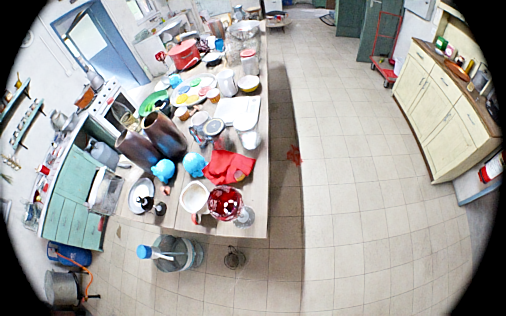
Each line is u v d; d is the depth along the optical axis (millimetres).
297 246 1100
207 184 599
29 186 752
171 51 995
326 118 1621
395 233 941
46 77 881
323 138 1511
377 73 1872
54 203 820
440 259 661
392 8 1159
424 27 904
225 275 1076
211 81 919
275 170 1445
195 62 1085
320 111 1682
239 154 624
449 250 653
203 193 535
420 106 1084
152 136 546
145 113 938
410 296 629
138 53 2454
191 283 1068
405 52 1423
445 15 502
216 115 736
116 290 1048
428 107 970
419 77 1006
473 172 635
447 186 929
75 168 1110
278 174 1421
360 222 1072
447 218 799
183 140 669
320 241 1081
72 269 1056
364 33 1629
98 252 1289
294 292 928
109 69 2505
